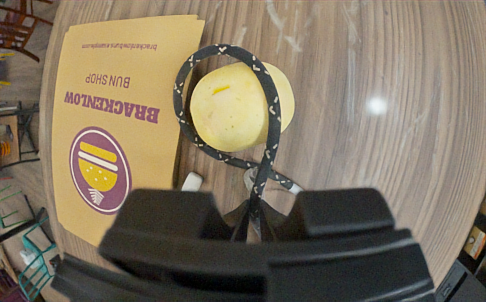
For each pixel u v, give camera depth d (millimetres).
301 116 158
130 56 158
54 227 246
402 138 143
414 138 140
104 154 179
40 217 1636
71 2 177
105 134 175
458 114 120
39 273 2056
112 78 165
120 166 177
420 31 118
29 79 1357
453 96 119
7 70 1451
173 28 148
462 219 131
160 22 149
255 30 152
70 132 184
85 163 186
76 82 173
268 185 172
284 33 149
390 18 125
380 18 127
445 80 120
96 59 165
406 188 148
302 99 156
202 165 179
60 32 187
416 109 135
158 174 171
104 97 169
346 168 158
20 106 1395
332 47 143
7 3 1364
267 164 115
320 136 158
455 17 95
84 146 183
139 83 161
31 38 1292
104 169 182
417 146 140
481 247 403
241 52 106
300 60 151
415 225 150
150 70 157
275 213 96
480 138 113
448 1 93
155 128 165
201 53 119
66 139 187
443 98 124
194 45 148
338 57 144
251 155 170
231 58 160
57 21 185
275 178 160
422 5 109
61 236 246
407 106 137
